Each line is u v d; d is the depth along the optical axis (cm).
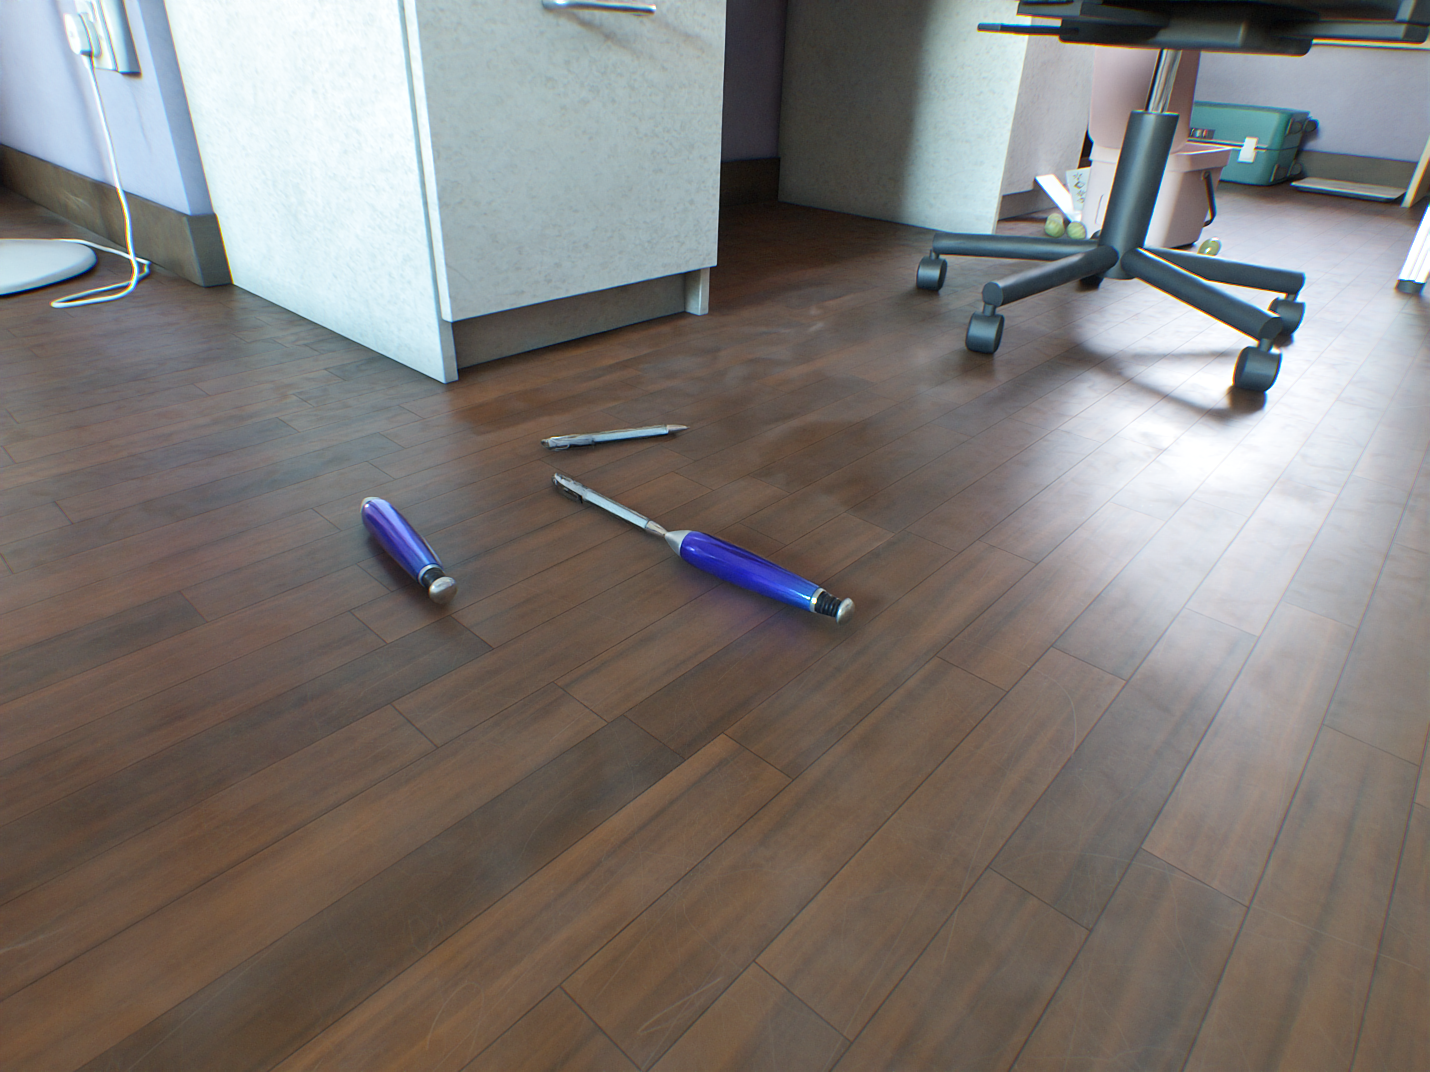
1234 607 59.3
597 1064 31.1
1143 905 37.9
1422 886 39.2
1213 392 98.4
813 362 101.6
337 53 82.0
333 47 82.1
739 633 54.5
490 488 70.4
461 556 61.1
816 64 186.2
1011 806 42.8
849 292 131.4
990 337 104.5
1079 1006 33.7
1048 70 183.2
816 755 45.4
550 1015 32.7
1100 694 50.6
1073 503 72.2
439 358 89.5
